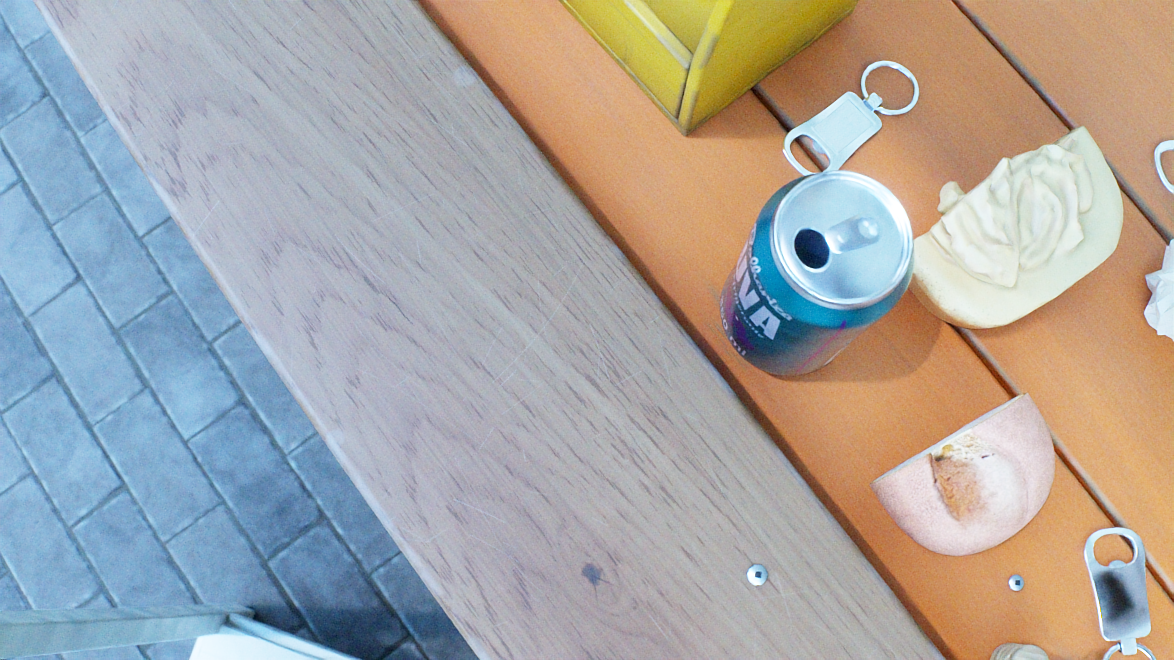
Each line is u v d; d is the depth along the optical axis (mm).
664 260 523
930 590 485
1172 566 487
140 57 494
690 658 429
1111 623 476
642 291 467
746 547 440
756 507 444
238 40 496
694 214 529
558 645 430
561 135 538
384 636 1392
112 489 1436
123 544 1418
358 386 456
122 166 1552
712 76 483
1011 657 453
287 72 492
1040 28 557
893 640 431
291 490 1439
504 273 468
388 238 472
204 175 479
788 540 441
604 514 443
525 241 472
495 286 467
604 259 470
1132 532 488
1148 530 491
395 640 1391
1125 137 542
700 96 496
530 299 465
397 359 459
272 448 1452
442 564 438
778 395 507
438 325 462
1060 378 510
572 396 455
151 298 1504
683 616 433
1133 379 510
